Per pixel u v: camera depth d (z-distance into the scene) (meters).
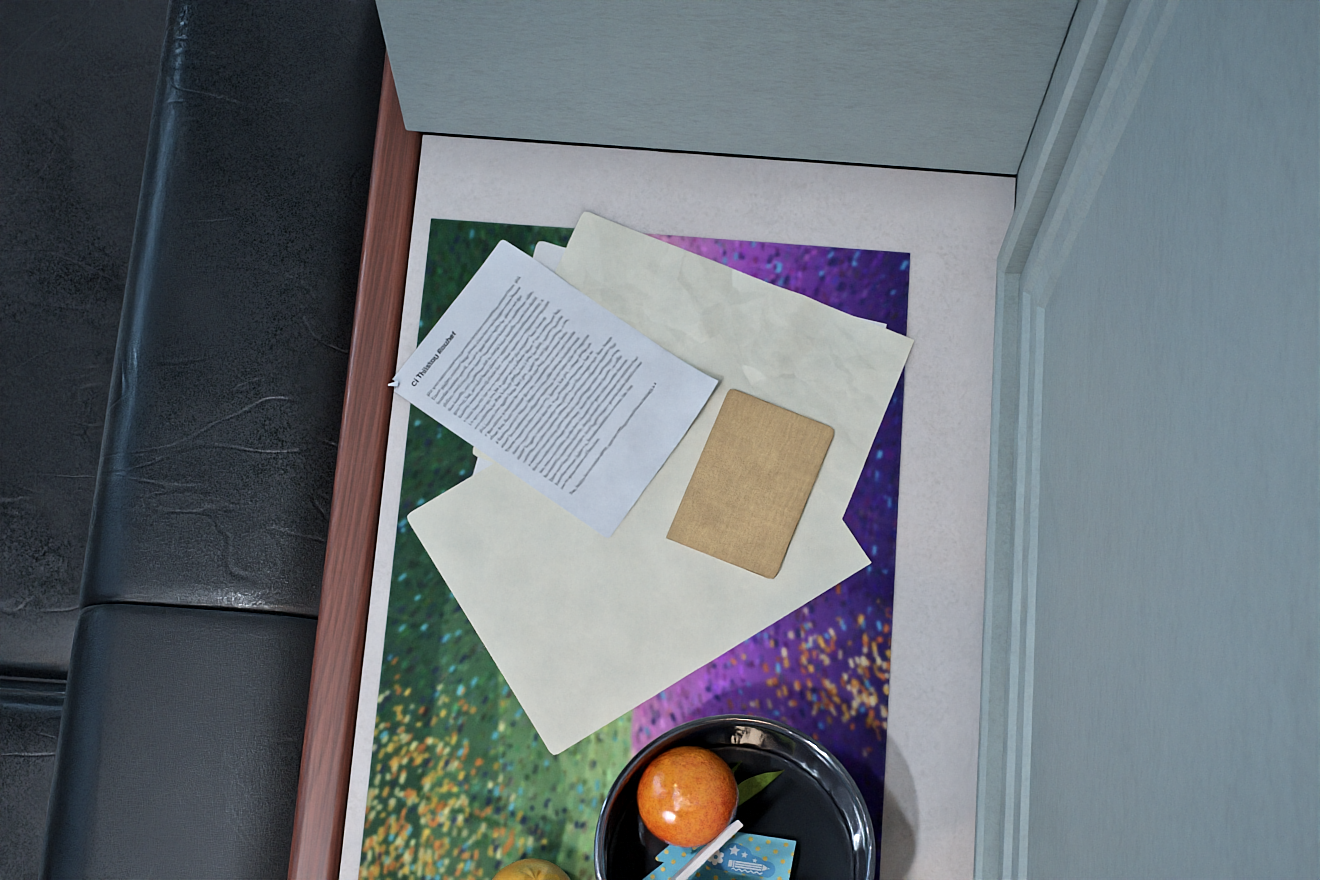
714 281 1.879
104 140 2.358
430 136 1.913
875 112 1.818
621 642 1.796
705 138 1.885
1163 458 1.211
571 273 1.878
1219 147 1.127
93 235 2.328
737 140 1.885
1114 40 1.375
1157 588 1.202
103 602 1.863
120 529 1.871
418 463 1.834
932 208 1.903
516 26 1.724
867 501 1.832
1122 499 1.322
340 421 1.901
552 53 1.761
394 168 1.901
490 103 1.851
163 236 1.939
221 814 1.805
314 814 1.755
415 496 1.827
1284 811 0.914
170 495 1.875
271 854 1.801
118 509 1.877
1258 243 1.030
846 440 1.844
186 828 1.802
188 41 1.992
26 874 2.153
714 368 1.858
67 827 1.809
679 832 1.677
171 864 1.794
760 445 1.838
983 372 1.864
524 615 1.801
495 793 1.763
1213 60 1.155
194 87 1.976
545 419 1.844
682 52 1.745
